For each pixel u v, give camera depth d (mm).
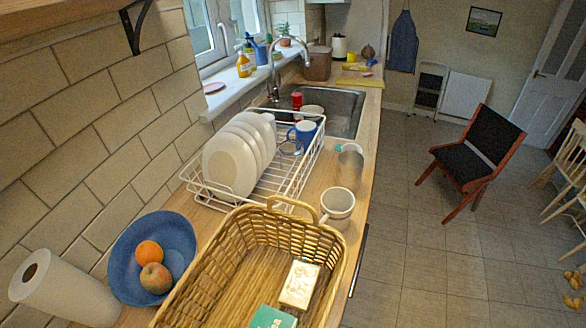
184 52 593
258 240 507
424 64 2262
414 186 1765
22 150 245
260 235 545
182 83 625
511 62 1691
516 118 1905
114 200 470
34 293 200
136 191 541
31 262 237
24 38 205
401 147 2195
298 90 1274
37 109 259
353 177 575
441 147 1440
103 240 441
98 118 394
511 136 1027
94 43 331
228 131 587
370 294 1145
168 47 531
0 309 200
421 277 1162
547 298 799
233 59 1263
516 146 999
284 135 883
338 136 842
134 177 529
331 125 1232
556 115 1615
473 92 2090
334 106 1277
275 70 1114
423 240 1364
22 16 135
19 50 204
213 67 1118
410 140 2280
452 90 2216
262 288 432
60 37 261
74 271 293
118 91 427
